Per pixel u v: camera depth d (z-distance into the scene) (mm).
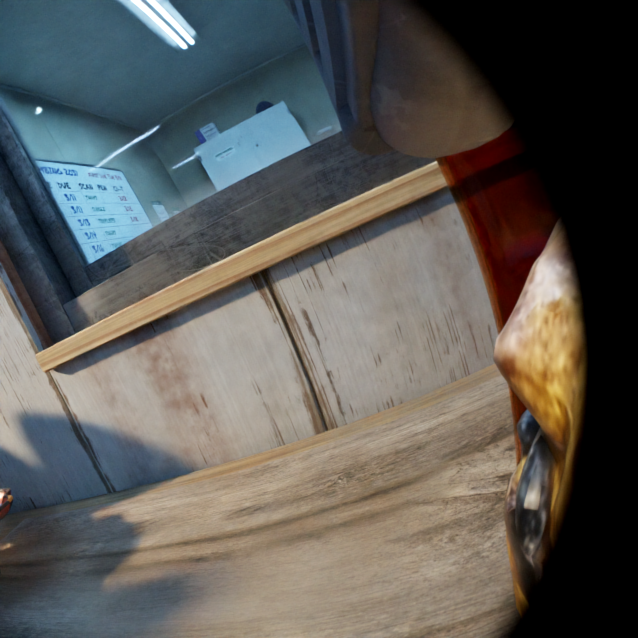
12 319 435
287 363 321
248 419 350
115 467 431
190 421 377
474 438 179
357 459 247
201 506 310
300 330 308
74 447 448
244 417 352
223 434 365
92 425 428
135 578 260
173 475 402
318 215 267
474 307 229
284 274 301
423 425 229
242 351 336
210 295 335
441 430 210
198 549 257
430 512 160
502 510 122
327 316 294
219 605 195
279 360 323
